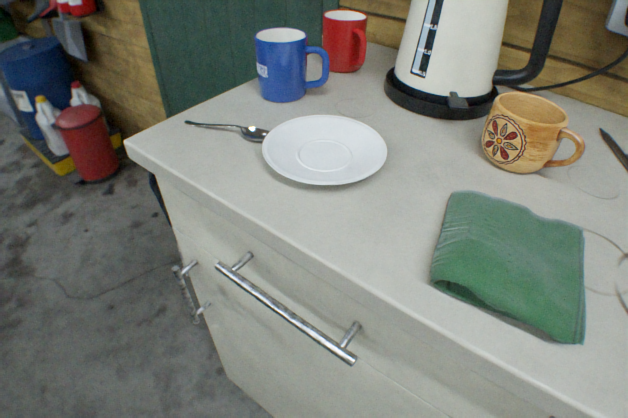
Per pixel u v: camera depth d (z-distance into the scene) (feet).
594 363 0.788
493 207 1.070
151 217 5.319
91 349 3.710
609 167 1.428
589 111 1.835
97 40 5.517
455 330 0.872
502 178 1.351
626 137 1.635
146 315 4.073
